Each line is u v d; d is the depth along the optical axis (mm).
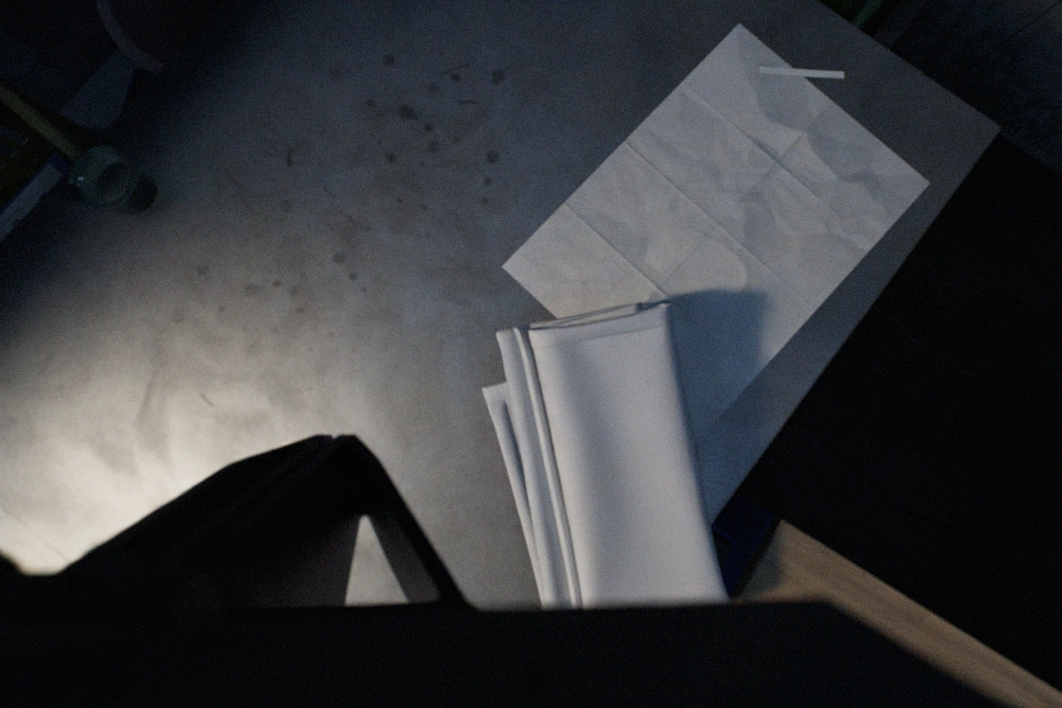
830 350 406
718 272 412
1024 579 1144
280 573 64
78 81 1291
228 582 53
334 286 414
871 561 1150
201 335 410
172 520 71
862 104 429
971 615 1136
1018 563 1148
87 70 1295
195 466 398
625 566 349
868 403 1190
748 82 431
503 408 363
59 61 1298
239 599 55
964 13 1099
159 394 405
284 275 415
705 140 425
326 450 83
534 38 437
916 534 1156
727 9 439
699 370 404
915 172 421
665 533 351
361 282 414
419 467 397
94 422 402
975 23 1101
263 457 81
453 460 398
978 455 1175
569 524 354
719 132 426
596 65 434
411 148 427
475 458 398
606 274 413
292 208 421
